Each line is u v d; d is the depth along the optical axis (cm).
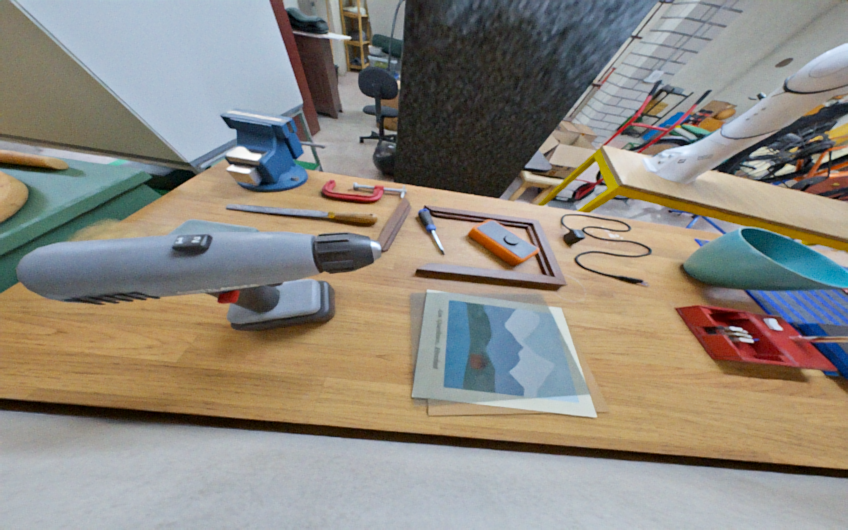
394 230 41.3
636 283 42.1
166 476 14.8
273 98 103.6
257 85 93.1
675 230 57.5
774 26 315.5
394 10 285.5
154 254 11.0
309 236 14.3
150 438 19.2
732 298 43.0
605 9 51.1
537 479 19.4
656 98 413.1
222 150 85.2
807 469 28.9
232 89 82.7
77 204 32.7
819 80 44.2
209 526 11.5
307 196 46.0
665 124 397.6
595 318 35.4
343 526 12.3
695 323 36.0
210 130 78.3
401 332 29.6
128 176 37.7
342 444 21.9
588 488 18.8
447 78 65.4
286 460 18.1
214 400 22.3
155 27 57.7
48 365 22.3
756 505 19.0
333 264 14.2
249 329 24.3
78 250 10.7
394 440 24.1
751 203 68.1
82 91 53.7
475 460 21.6
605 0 49.7
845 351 33.1
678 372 31.2
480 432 23.5
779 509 18.8
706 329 36.1
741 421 27.9
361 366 26.2
